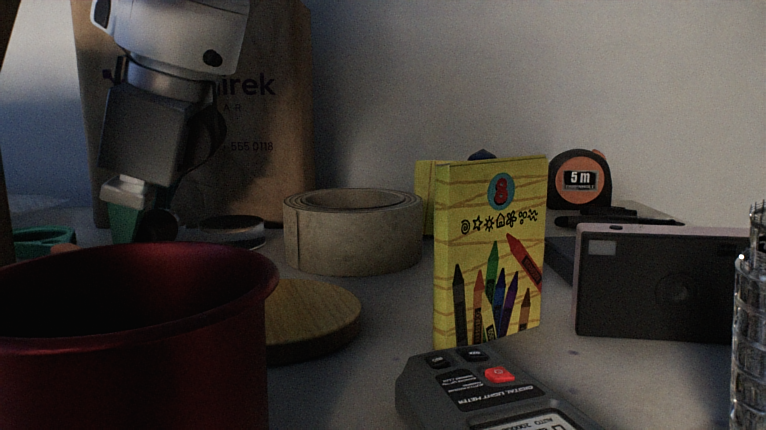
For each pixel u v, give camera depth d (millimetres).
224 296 206
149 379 139
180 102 425
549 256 448
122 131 412
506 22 687
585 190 651
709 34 704
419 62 690
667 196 744
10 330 179
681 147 731
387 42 683
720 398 259
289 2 530
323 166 708
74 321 199
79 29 534
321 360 296
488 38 689
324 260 426
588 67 704
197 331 144
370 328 335
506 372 224
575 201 655
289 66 542
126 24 405
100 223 571
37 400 134
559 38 694
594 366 289
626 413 247
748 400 176
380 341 318
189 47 407
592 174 647
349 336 313
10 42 658
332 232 420
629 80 710
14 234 512
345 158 708
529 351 306
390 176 716
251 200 569
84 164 690
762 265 163
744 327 173
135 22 401
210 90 445
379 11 675
